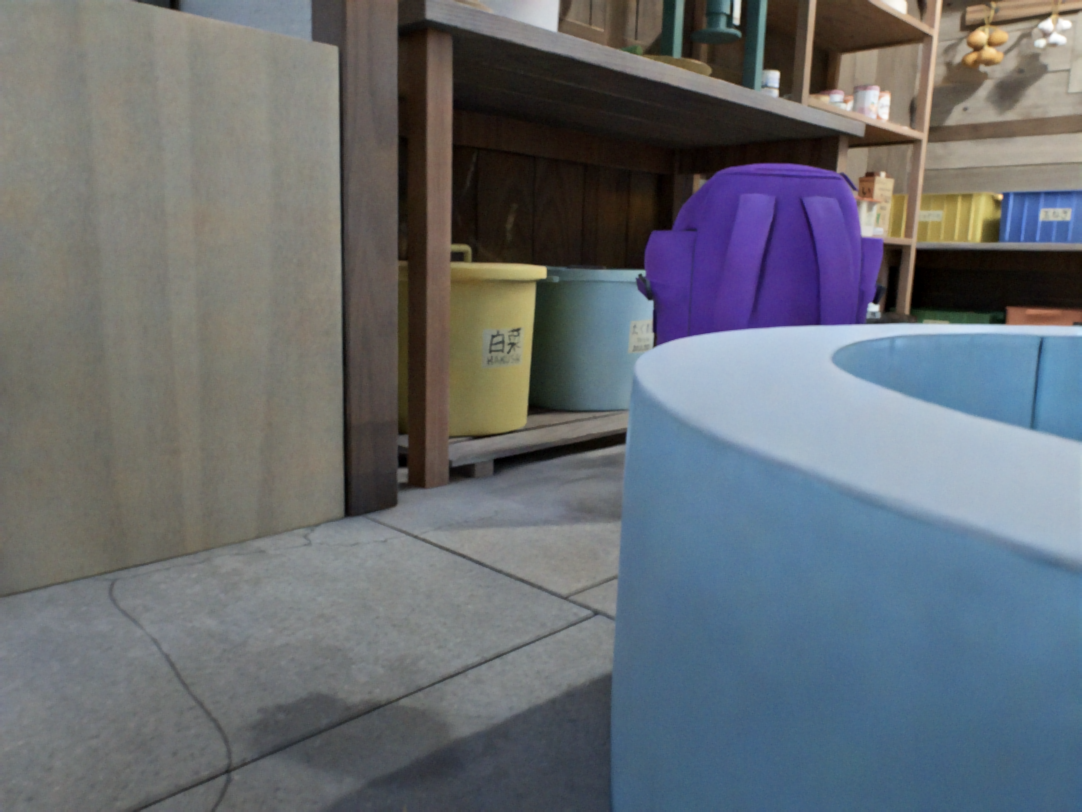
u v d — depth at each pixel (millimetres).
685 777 349
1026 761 199
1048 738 195
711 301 1397
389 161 1142
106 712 675
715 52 2662
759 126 2029
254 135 1007
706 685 328
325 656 778
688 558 346
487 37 1264
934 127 3686
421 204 1261
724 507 316
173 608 871
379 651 791
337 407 1143
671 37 2000
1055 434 880
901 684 232
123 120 903
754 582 294
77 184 880
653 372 483
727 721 313
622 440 1727
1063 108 3345
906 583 230
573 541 1110
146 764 609
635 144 2357
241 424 1048
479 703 705
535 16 1466
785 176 1385
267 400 1068
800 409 361
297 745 638
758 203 1366
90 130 882
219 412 1026
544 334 1806
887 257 3514
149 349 956
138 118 913
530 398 1865
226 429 1035
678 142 2350
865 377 721
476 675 751
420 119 1242
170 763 611
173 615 855
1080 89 3295
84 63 869
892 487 243
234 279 1015
